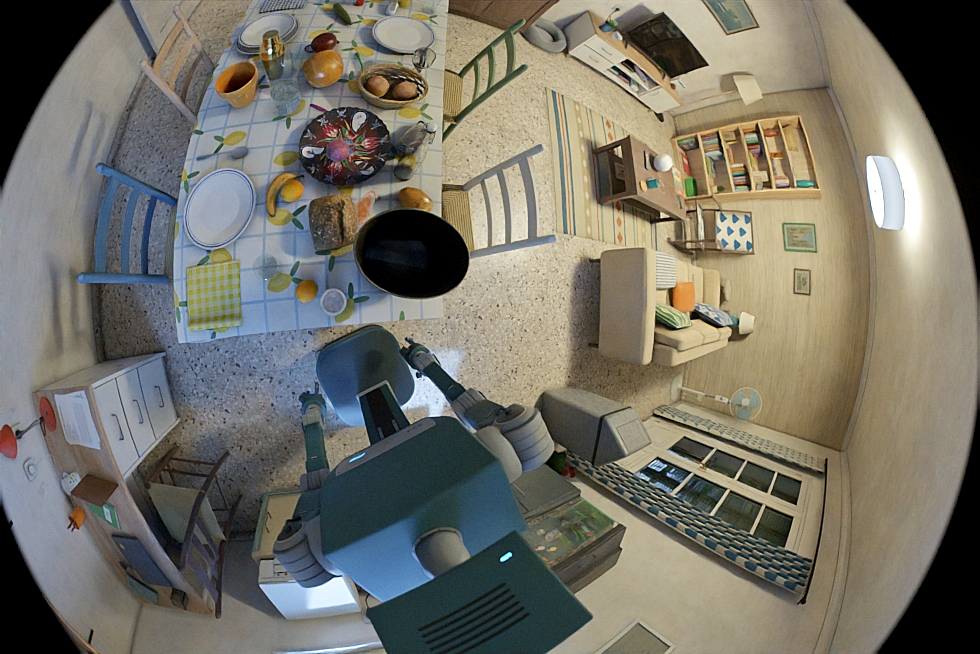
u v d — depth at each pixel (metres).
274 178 0.638
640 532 1.480
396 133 0.779
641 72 1.891
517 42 1.602
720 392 3.024
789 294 2.033
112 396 0.500
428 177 0.862
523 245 1.007
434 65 0.765
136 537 0.425
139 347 0.884
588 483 2.110
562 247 2.111
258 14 0.355
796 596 0.460
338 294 0.689
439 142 0.851
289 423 1.422
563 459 2.117
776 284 2.179
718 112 2.155
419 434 0.506
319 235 0.690
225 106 0.472
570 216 2.098
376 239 0.737
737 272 2.653
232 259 0.627
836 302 1.449
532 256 1.997
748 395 2.421
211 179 0.521
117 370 0.575
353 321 0.839
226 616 0.642
